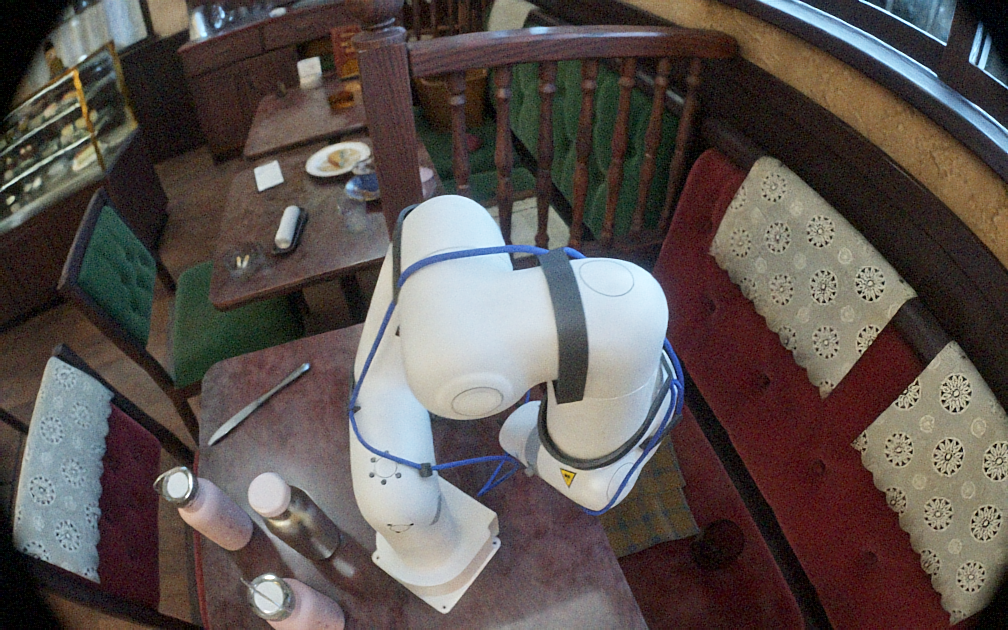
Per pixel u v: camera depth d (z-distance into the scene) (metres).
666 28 0.731
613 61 1.090
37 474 0.462
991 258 0.399
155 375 1.054
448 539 0.498
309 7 2.174
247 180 1.258
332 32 1.612
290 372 0.806
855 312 0.595
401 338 0.287
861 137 0.575
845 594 0.597
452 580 0.521
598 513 0.446
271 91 2.451
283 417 0.744
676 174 0.971
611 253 1.062
